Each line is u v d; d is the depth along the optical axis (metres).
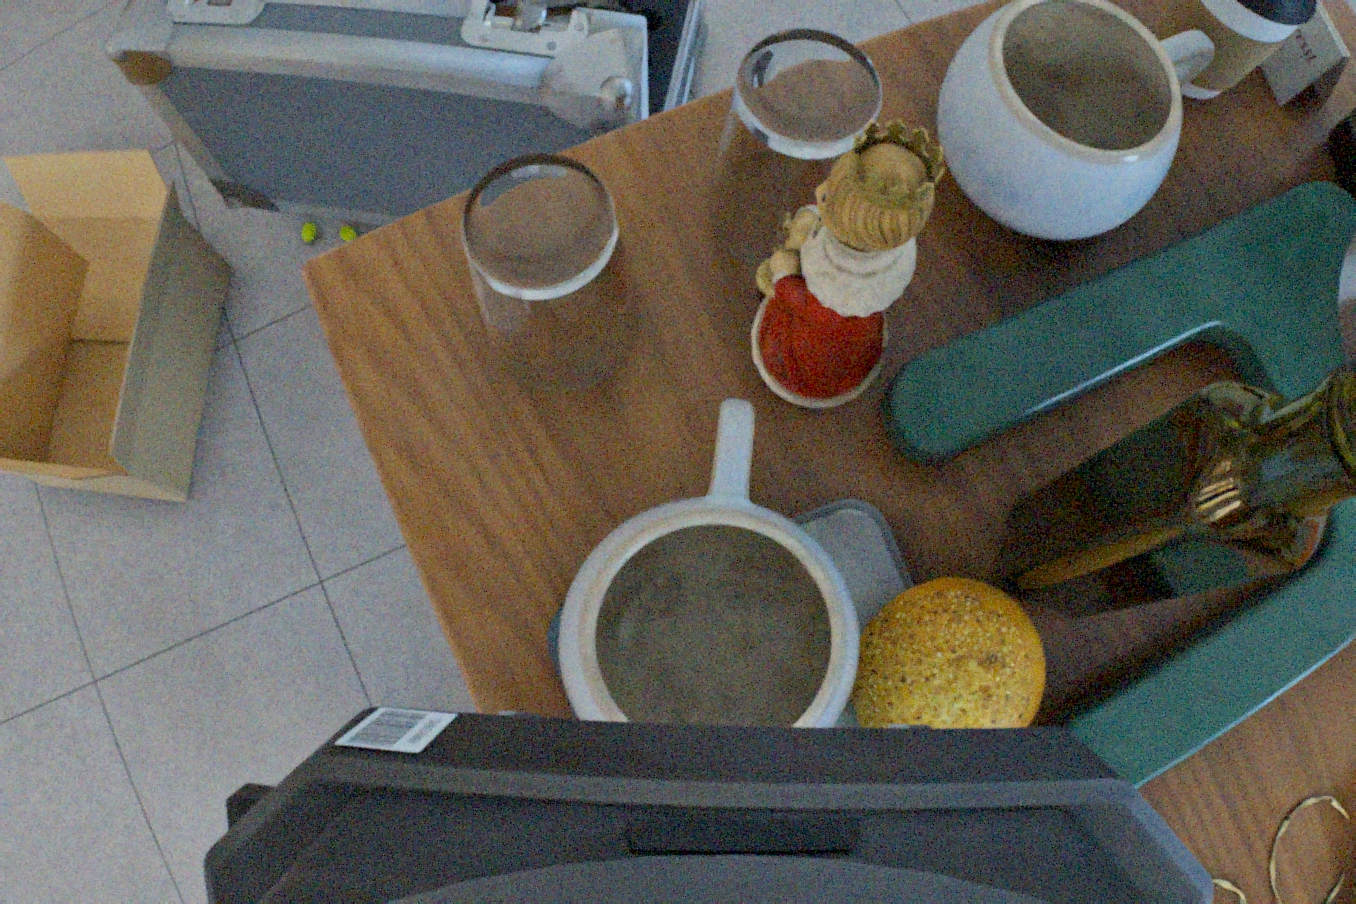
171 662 1.187
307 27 0.815
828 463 0.427
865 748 0.122
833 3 1.393
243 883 0.111
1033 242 0.449
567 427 0.430
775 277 0.378
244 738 1.167
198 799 1.149
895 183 0.312
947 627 0.375
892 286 0.348
